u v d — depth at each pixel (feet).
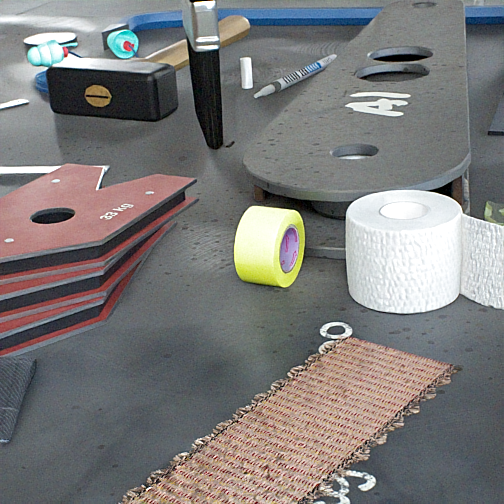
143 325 2.057
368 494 1.545
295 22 4.292
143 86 3.194
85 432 1.736
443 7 3.709
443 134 2.491
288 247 2.197
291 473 1.595
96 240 2.037
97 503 1.567
